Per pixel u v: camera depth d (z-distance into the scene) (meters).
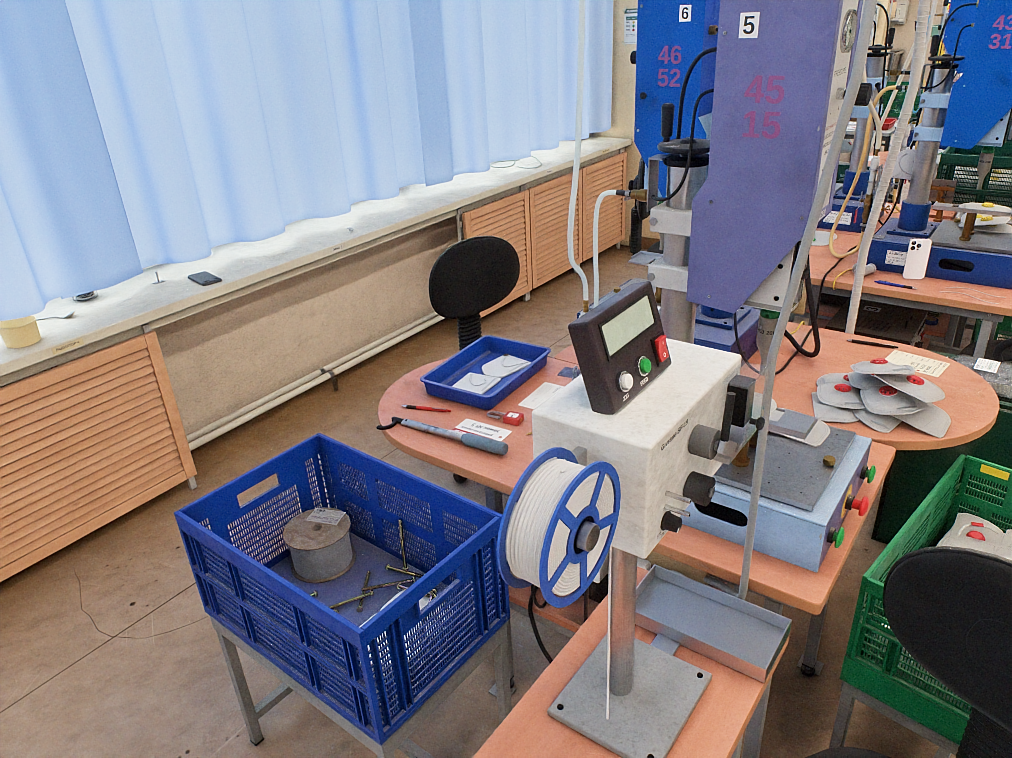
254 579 1.506
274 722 2.010
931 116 2.580
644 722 1.095
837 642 2.157
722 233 1.321
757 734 1.561
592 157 4.836
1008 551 1.726
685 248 1.420
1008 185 3.269
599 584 1.809
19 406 2.371
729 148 1.254
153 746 1.963
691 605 1.307
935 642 1.240
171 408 2.805
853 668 1.590
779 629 1.249
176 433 2.847
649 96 1.951
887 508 2.457
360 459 1.796
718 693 1.147
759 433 1.202
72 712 2.072
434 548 1.755
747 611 1.279
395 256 4.037
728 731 1.088
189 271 3.024
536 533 0.666
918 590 1.233
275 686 2.117
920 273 2.643
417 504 1.723
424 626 1.440
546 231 4.613
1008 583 1.122
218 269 3.028
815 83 1.137
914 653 1.288
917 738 1.874
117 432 2.658
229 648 1.795
